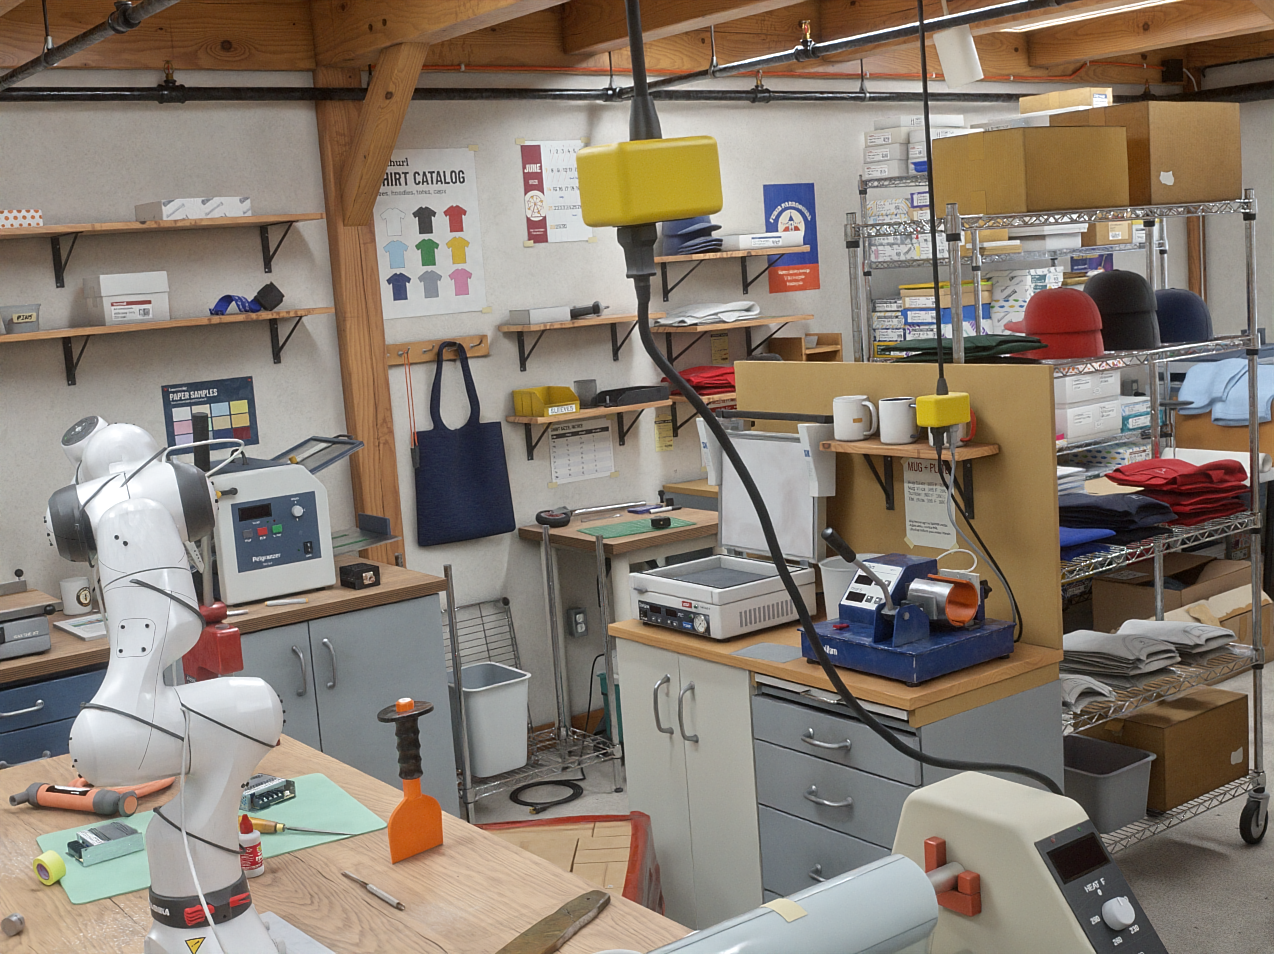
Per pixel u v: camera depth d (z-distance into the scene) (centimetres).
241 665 297.5
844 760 320.1
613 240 576.3
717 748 354.1
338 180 501.2
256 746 190.9
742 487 386.4
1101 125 397.5
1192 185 399.8
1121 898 145.0
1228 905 399.0
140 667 186.6
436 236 531.7
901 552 360.1
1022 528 330.3
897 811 309.5
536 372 560.0
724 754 352.4
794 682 329.7
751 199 614.8
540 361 560.7
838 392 369.3
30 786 271.3
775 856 342.7
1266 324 770.0
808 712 327.0
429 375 534.0
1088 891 145.9
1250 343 418.7
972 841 152.2
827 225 640.2
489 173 542.7
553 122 557.1
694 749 361.3
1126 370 767.1
